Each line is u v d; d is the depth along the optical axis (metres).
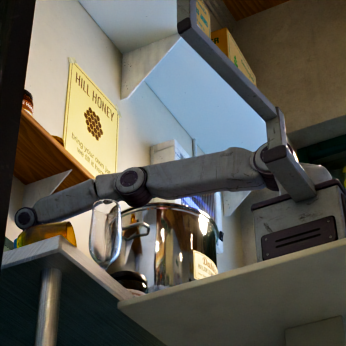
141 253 2.209
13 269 1.285
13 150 1.090
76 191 1.765
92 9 2.927
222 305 1.330
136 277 1.645
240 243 3.654
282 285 1.279
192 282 1.289
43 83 2.515
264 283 1.274
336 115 3.799
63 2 2.795
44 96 2.498
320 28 4.136
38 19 2.604
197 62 3.137
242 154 1.656
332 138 3.908
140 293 1.623
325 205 1.425
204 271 2.224
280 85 4.063
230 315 1.358
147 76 3.197
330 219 1.401
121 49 3.082
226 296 1.307
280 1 4.355
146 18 2.961
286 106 3.973
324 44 4.066
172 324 1.383
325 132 3.879
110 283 1.346
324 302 1.323
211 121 3.408
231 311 1.347
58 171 2.207
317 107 3.878
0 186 1.040
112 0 2.894
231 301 1.320
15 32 1.182
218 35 3.423
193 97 3.292
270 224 1.462
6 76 1.127
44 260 1.264
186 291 1.294
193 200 3.277
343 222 1.393
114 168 2.765
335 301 1.321
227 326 1.389
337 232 1.385
